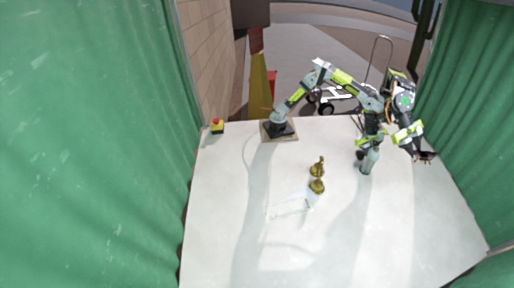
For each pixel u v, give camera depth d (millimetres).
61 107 200
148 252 433
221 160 919
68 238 196
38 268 127
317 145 944
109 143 336
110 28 294
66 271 174
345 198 729
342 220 667
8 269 86
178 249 866
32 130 150
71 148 234
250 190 794
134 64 424
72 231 212
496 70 348
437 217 593
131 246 371
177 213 695
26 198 135
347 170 824
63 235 187
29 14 100
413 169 786
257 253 615
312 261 578
